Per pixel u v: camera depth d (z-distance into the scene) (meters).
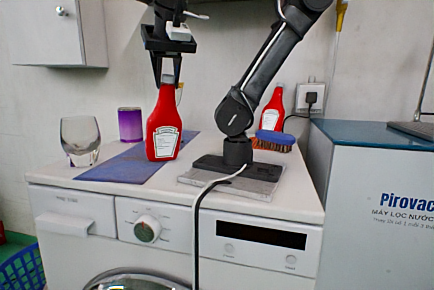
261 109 0.905
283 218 0.364
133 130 0.708
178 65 0.470
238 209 0.379
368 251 0.573
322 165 0.626
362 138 0.544
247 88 0.424
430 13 0.714
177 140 0.549
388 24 0.746
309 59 0.823
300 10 0.399
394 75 0.775
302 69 0.836
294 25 0.403
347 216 0.564
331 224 0.579
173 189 0.417
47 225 0.455
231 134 0.444
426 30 0.727
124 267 0.486
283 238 0.369
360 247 0.575
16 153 1.273
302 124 0.882
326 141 0.602
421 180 0.507
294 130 0.894
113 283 0.450
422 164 0.499
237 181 0.429
